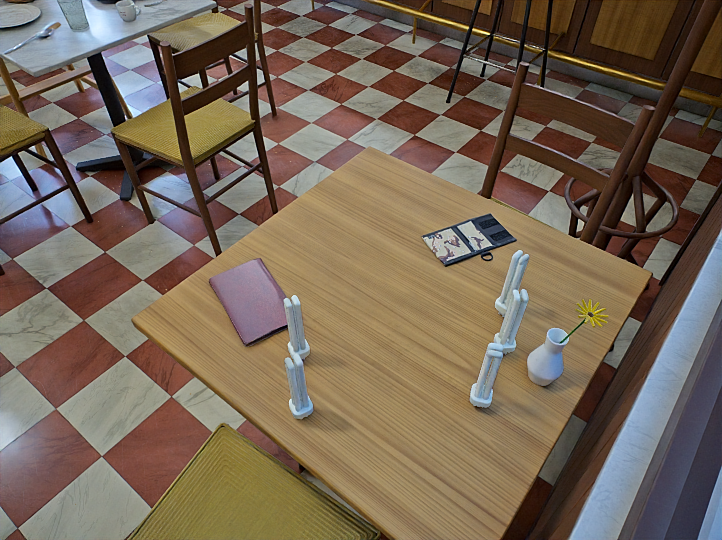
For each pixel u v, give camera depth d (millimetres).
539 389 916
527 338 989
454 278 1092
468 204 1253
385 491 797
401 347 974
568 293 1065
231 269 1090
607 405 1220
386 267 1113
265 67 2686
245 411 887
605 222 1769
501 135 1562
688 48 1342
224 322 1013
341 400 900
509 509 780
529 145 1535
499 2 2831
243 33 1742
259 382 924
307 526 1030
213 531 1025
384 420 875
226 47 1701
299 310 849
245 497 1068
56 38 1853
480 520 770
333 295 1060
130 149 2482
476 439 853
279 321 998
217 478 1092
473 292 1066
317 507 1054
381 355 962
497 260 1127
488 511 778
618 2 2816
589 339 988
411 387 918
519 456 835
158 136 1950
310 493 1070
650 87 2764
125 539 1440
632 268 1112
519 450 841
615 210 1717
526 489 800
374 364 949
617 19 2864
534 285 1079
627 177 1629
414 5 3582
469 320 1017
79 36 1866
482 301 1050
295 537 1016
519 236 1178
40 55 1765
